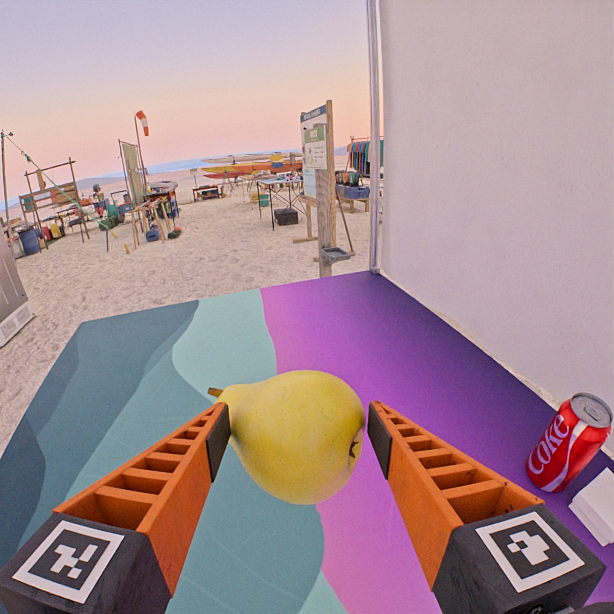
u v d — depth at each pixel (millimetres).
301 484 104
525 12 257
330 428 112
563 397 364
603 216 269
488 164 430
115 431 373
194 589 200
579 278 318
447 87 450
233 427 130
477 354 498
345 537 251
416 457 83
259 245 3971
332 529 260
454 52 406
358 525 262
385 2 516
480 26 341
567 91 257
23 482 271
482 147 434
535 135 323
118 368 508
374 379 466
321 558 233
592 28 193
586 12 190
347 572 218
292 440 107
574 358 343
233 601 194
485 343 511
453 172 508
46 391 438
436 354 510
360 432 133
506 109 357
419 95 532
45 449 326
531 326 408
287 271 3056
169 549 57
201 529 258
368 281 808
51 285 3230
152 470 80
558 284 350
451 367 475
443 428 365
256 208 6812
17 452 312
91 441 352
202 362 524
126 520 60
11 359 1770
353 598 195
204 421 111
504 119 367
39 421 373
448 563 50
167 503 61
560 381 369
